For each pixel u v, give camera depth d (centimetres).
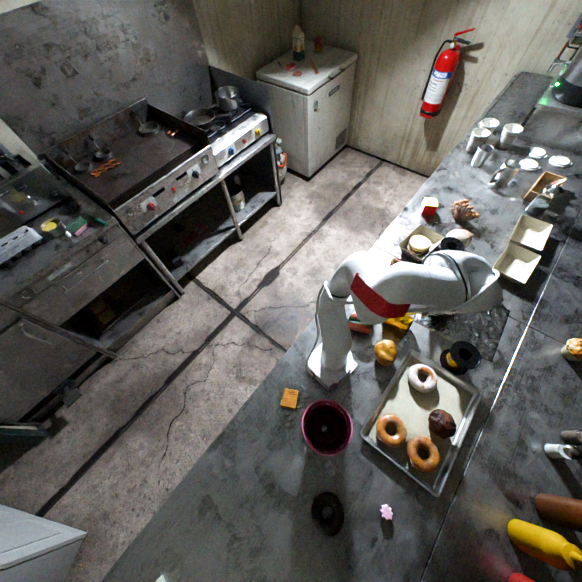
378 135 275.3
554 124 140.4
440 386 90.5
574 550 58.4
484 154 136.9
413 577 69.5
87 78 156.6
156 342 205.1
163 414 179.2
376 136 277.4
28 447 175.3
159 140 176.1
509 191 133.1
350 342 73.7
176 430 173.9
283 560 72.4
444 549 71.6
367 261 60.8
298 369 96.9
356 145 299.2
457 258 56.3
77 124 163.1
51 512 157.7
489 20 178.0
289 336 200.6
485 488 77.2
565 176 135.5
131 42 163.6
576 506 64.7
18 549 124.5
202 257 221.1
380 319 56.8
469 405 87.2
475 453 81.2
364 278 58.8
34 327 143.3
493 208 128.4
